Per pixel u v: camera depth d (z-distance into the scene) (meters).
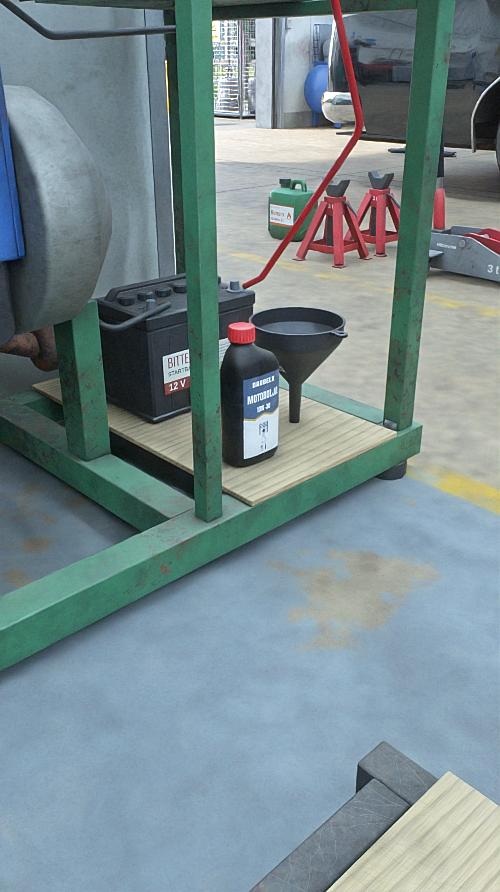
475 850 0.604
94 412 1.302
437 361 2.031
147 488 1.243
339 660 1.017
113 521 1.325
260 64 8.754
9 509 1.361
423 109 1.203
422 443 1.594
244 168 5.696
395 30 4.174
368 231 3.296
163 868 0.758
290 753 0.881
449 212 4.021
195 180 0.939
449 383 1.892
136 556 1.071
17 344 1.413
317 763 0.869
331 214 2.987
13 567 1.205
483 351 2.100
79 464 1.323
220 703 0.949
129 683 0.980
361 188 4.792
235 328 1.197
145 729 0.913
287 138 7.871
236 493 1.209
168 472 1.483
